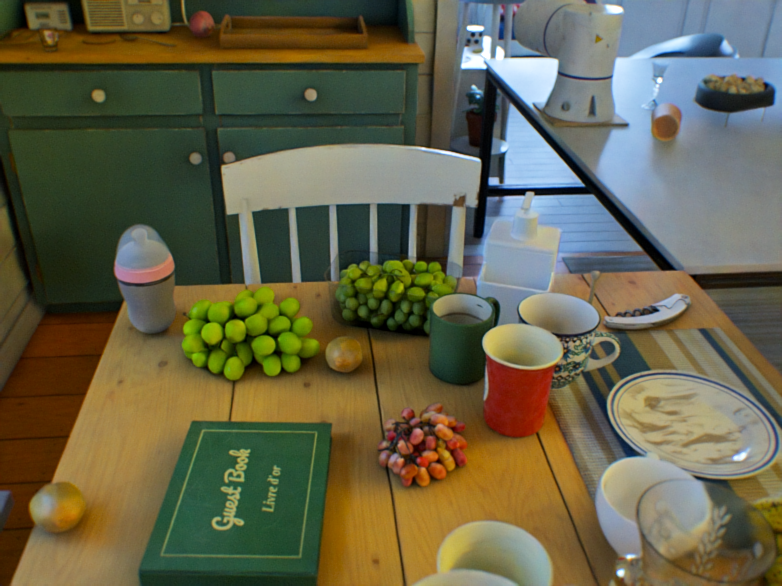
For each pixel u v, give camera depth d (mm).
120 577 696
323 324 1082
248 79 2126
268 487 770
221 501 751
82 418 890
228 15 2280
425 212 2857
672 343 1057
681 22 4095
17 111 2103
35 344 2357
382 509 777
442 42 2531
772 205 1630
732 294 2727
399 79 2172
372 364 1001
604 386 966
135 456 836
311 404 923
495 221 1108
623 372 994
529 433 875
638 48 4154
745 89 2122
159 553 694
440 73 2582
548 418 911
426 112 2663
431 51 2560
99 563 709
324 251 2421
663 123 1994
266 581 683
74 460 828
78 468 818
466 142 3228
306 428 851
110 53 2053
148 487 796
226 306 967
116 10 2226
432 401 934
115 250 2343
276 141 2224
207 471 787
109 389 939
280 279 2455
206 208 2306
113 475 810
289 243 2394
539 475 825
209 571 679
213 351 968
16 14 2277
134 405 913
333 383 961
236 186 1227
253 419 896
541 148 4095
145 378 961
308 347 976
